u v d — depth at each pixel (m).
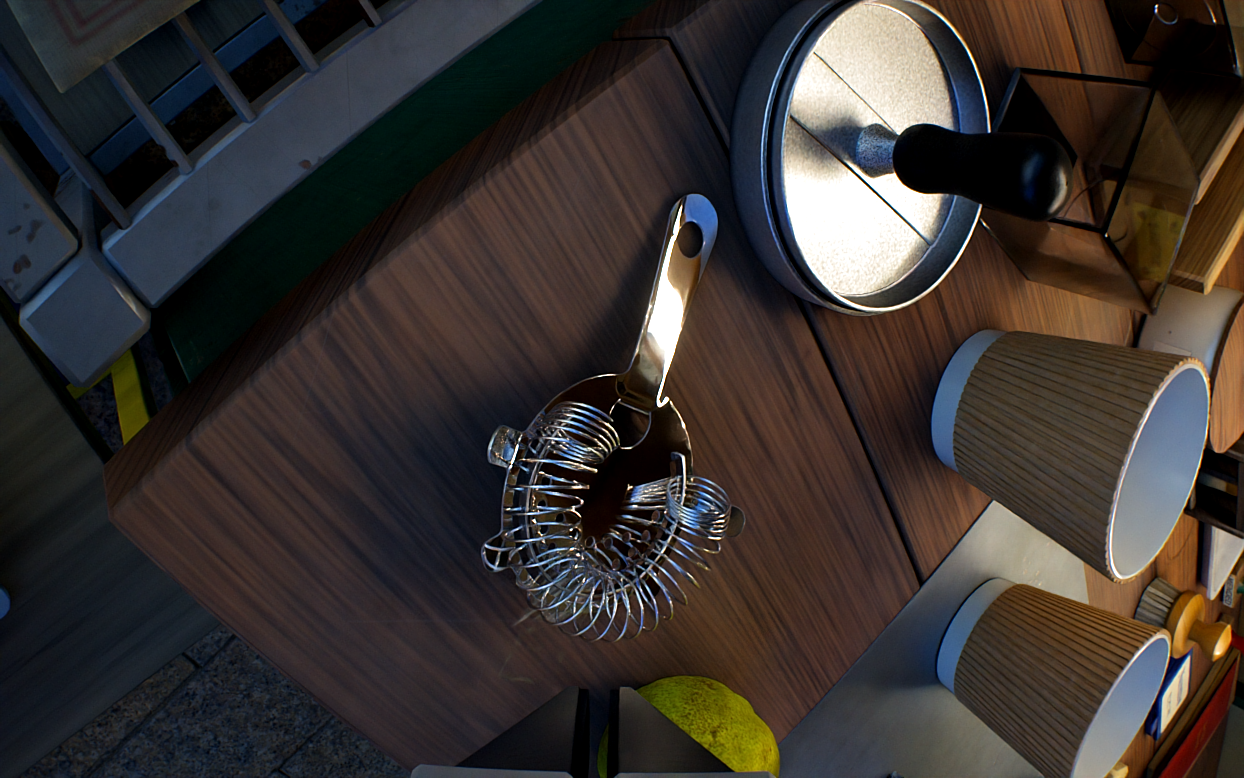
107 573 0.401
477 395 0.289
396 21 0.241
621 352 0.314
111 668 0.413
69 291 0.213
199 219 0.229
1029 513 0.375
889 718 0.484
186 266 0.230
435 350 0.277
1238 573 0.800
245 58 0.676
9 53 0.568
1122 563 0.368
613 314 0.308
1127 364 0.343
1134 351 0.353
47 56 0.170
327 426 0.265
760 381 0.352
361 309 0.261
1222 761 1.281
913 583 0.454
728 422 0.349
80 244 0.222
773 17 0.307
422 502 0.290
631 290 0.309
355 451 0.272
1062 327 0.468
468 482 0.297
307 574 0.275
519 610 0.323
